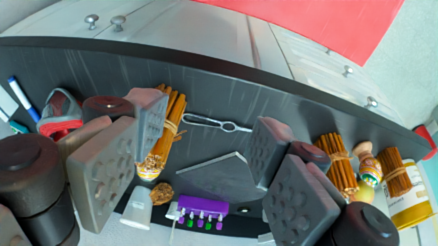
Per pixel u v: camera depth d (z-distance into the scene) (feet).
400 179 0.709
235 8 0.599
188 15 1.510
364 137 0.843
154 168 0.621
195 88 0.751
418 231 3.218
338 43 0.621
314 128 0.842
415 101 3.503
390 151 0.858
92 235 1.641
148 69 0.700
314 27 0.598
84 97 0.860
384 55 2.908
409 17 2.050
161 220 1.964
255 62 1.136
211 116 0.865
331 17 0.549
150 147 0.179
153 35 1.102
